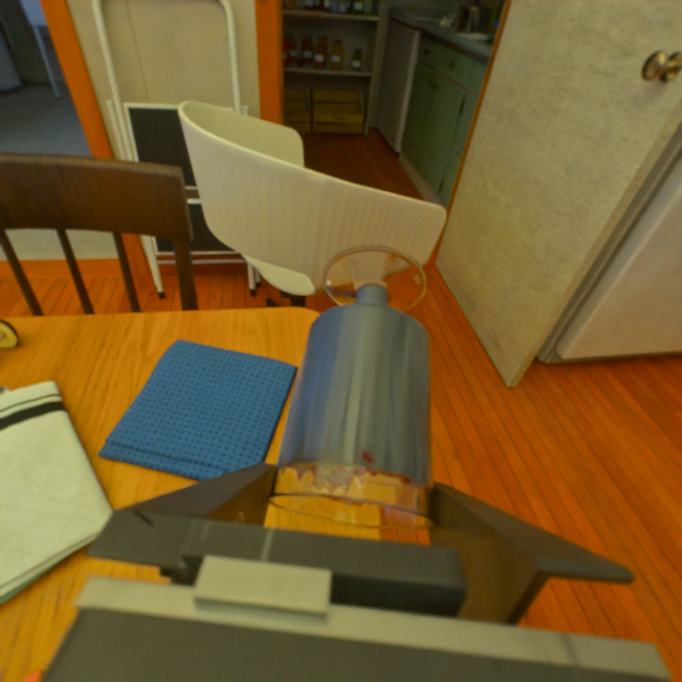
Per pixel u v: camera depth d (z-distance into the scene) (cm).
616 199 94.2
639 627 92.2
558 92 110.7
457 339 161.2
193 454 33.5
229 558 6.9
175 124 131.4
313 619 6.5
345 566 6.9
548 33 113.3
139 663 5.9
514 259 134.3
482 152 150.2
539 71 117.7
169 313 47.3
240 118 104.9
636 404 142.3
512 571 8.7
